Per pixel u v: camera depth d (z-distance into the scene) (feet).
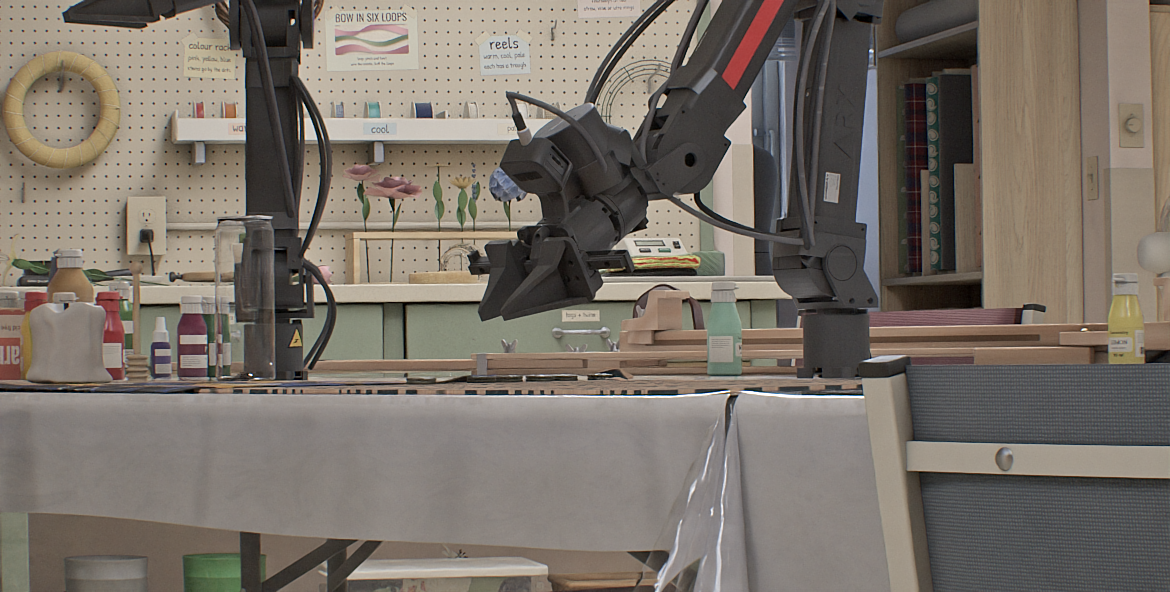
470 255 8.682
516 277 8.515
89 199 20.965
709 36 8.925
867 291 8.994
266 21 10.074
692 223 21.881
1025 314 12.358
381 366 12.096
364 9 21.408
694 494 6.255
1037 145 26.052
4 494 7.946
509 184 20.902
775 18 8.920
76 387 7.972
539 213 21.644
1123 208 25.502
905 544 5.501
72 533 20.995
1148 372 5.010
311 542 21.354
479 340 19.430
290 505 7.178
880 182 28.766
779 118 33.990
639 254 20.931
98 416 7.690
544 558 21.708
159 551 21.123
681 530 6.236
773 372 11.310
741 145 22.079
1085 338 10.746
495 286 8.422
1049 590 5.249
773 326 19.897
